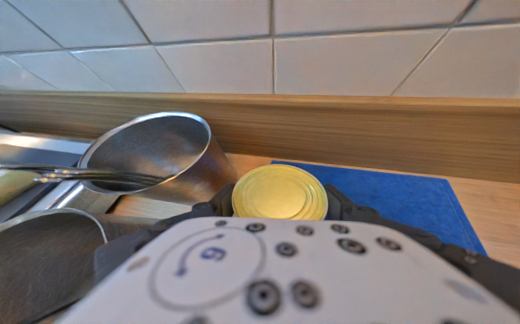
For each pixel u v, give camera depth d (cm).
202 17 10.3
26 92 22.4
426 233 6.7
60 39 13.8
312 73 12.5
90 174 8.1
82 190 19.5
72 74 17.9
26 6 11.7
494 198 19.6
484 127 13.0
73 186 19.5
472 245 16.7
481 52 9.3
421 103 12.1
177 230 6.2
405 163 20.7
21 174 17.4
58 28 12.9
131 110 20.9
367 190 21.7
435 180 21.6
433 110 12.4
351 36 9.8
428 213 19.1
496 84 10.8
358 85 12.7
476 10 7.8
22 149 23.7
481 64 9.9
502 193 19.9
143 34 12.1
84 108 22.8
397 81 11.8
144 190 10.9
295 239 5.2
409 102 12.3
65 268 14.4
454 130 13.9
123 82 17.6
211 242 5.2
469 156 16.9
